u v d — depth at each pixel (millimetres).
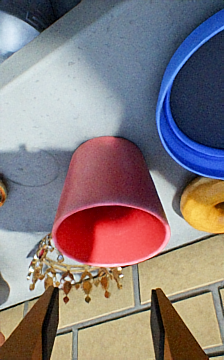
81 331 574
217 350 444
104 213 412
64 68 319
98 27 293
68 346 573
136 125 369
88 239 389
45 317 148
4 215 478
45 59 315
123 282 573
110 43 303
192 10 284
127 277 573
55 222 326
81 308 596
